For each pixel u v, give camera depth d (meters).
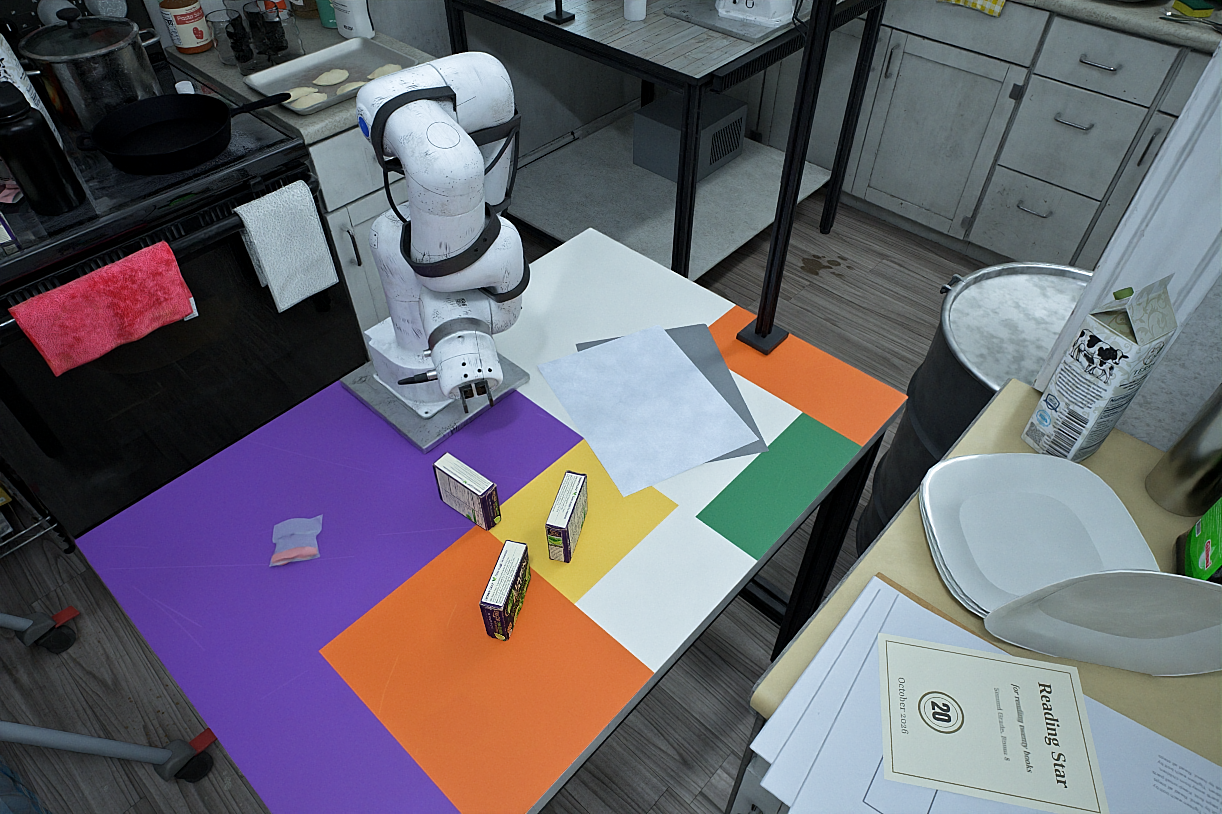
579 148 2.953
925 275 2.788
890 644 0.822
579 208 2.670
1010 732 0.761
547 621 0.909
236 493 1.037
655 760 1.643
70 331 1.386
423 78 0.799
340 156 1.750
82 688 1.751
